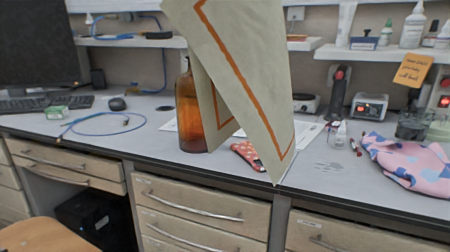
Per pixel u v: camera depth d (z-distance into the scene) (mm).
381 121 905
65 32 1147
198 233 795
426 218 493
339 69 841
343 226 592
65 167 878
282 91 402
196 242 816
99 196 1336
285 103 414
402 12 876
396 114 960
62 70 1206
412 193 550
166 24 1229
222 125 489
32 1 1079
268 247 774
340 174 620
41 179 1191
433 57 717
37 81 1204
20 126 945
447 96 792
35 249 929
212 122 467
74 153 896
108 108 1105
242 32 363
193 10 354
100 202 1293
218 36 371
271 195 663
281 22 371
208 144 481
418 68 738
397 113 958
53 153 935
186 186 740
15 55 1145
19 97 1244
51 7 1100
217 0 354
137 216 919
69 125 943
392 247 564
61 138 831
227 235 749
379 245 574
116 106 1051
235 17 359
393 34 909
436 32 862
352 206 543
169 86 1358
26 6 1082
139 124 935
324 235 620
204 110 444
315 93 1087
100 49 1442
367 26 929
